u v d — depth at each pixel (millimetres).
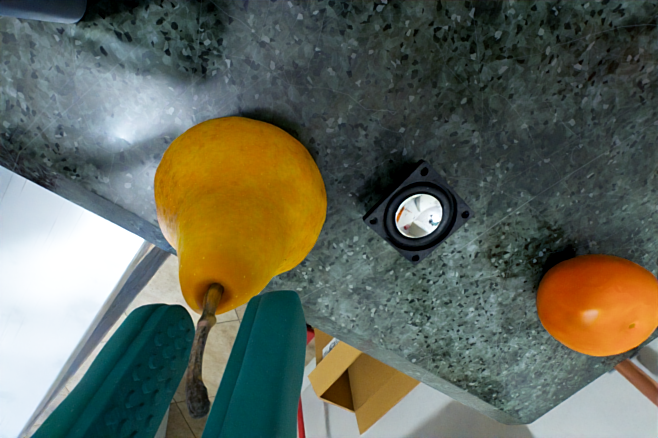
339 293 203
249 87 147
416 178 151
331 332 230
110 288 260
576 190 181
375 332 220
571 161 173
